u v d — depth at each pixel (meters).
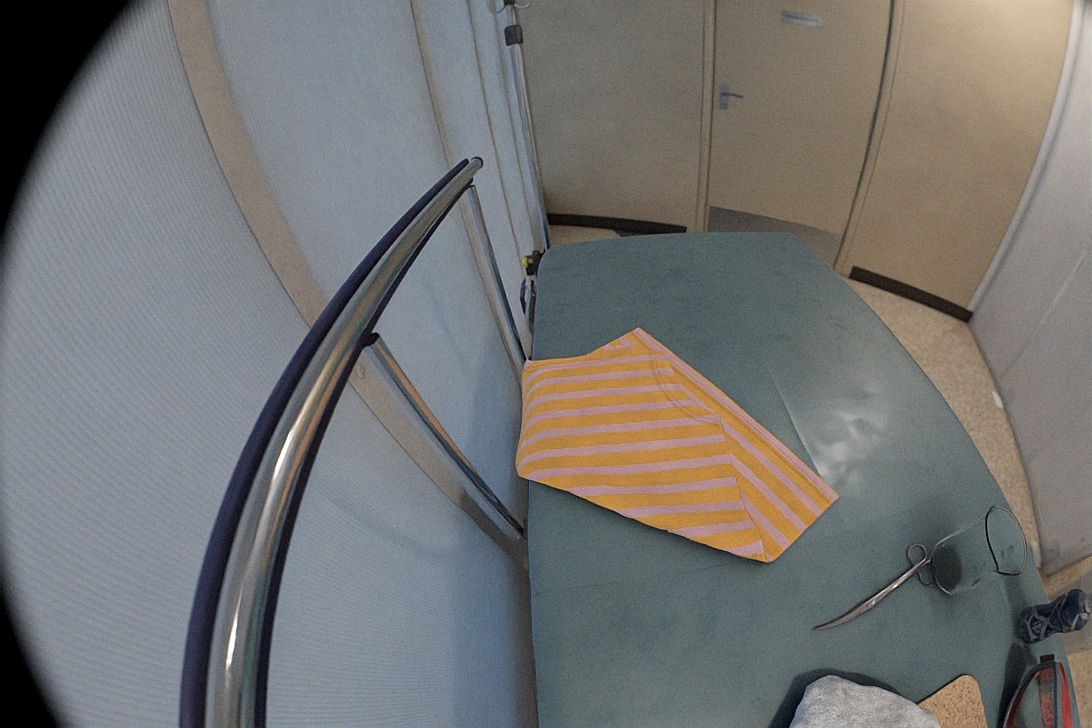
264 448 0.116
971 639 0.212
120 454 0.072
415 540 0.407
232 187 0.138
